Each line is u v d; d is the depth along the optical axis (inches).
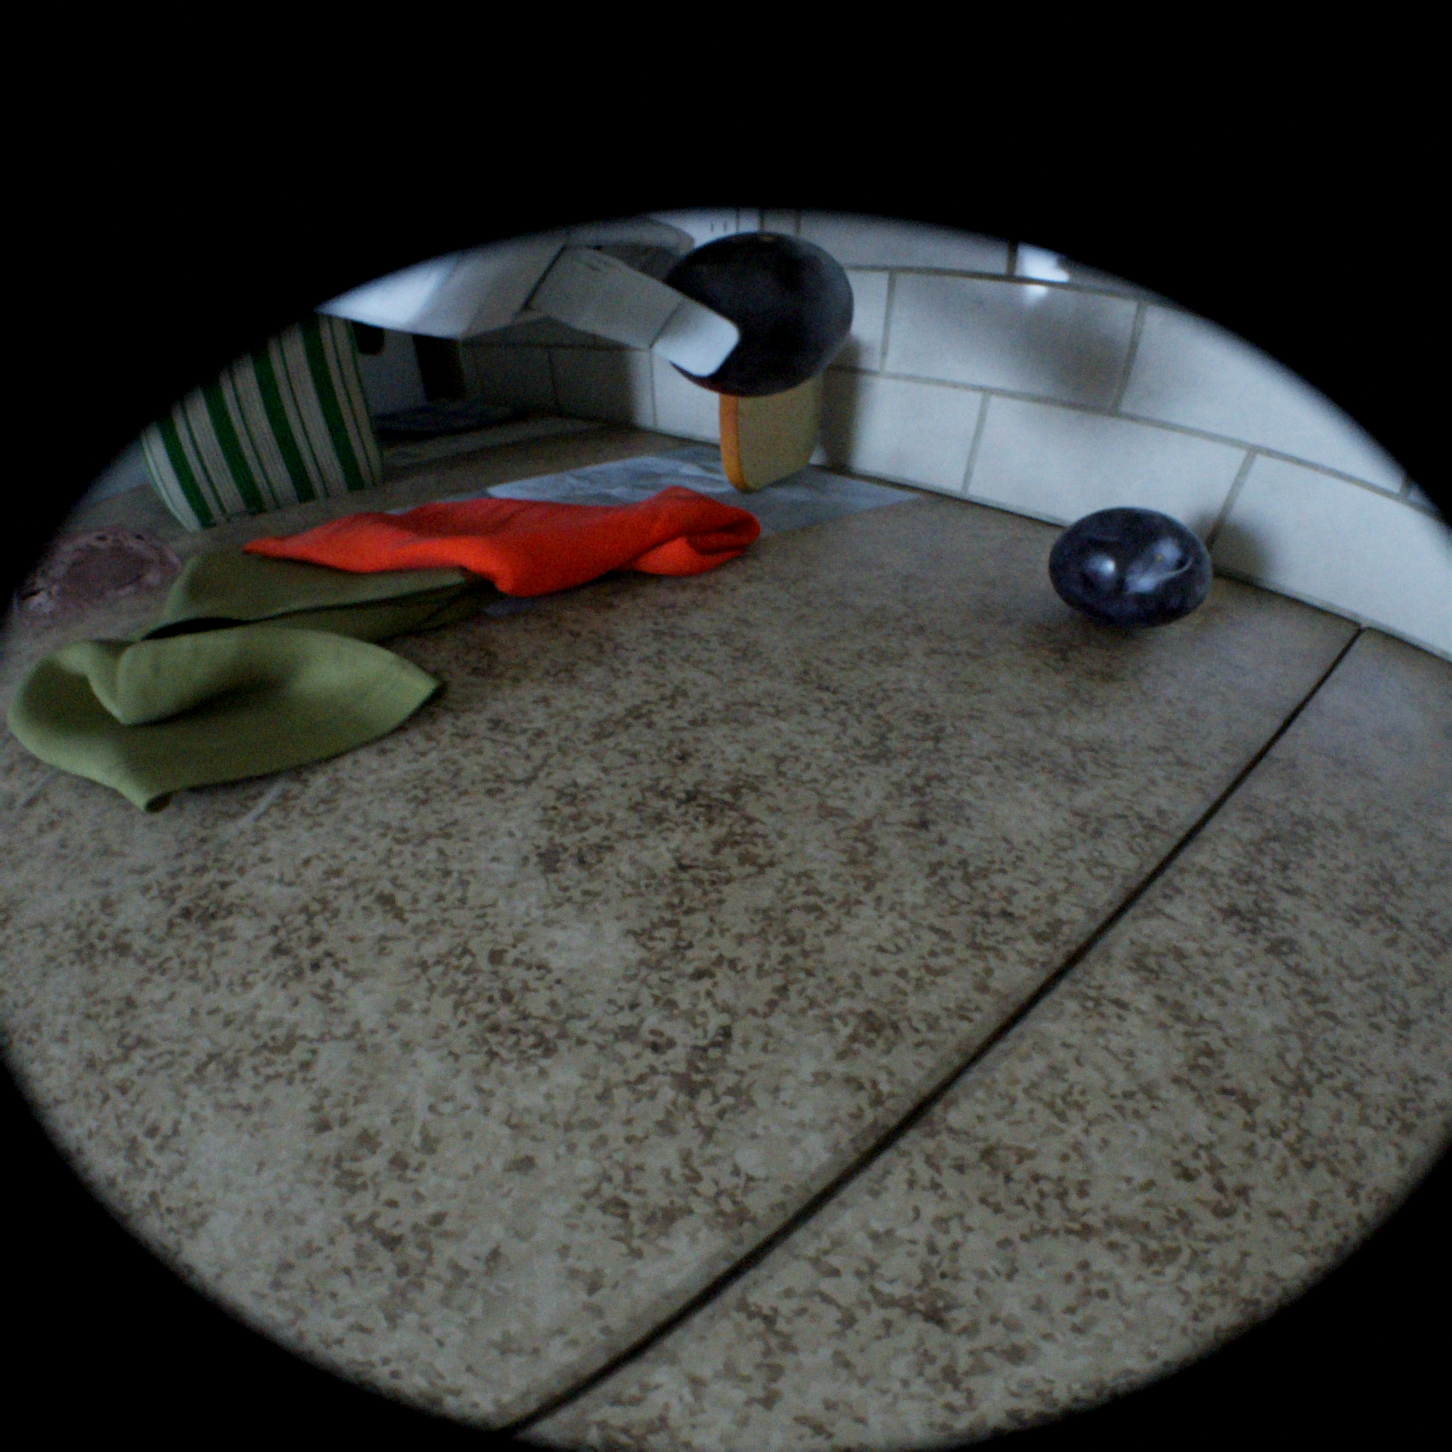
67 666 8.45
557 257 5.06
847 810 7.54
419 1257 4.15
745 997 5.76
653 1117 4.98
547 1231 4.34
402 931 6.22
